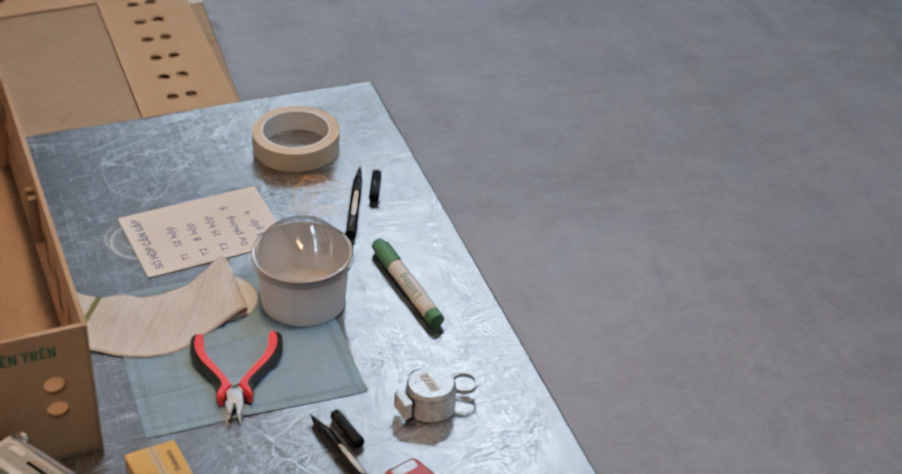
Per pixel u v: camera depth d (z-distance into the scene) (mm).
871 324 3020
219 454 1503
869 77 3687
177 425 1529
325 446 1514
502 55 3723
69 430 1480
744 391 2872
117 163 1854
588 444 2762
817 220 3265
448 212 3258
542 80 3645
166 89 2551
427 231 1769
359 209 1786
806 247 3196
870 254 3183
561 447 1519
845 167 3410
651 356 2939
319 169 1854
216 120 1926
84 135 1896
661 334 2986
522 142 3454
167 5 2751
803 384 2889
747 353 2950
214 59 2622
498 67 3683
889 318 3035
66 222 1767
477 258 3147
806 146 3467
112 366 1592
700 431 2792
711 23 3856
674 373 2905
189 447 1509
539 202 3291
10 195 1796
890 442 2781
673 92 3619
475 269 1721
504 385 1583
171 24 2703
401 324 1650
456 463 1501
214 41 2680
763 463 2736
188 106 2515
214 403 1553
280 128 1908
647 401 2847
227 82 2570
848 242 3211
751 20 3871
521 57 3718
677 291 3083
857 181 3372
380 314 1661
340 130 1916
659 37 3800
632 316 3023
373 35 3778
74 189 1814
